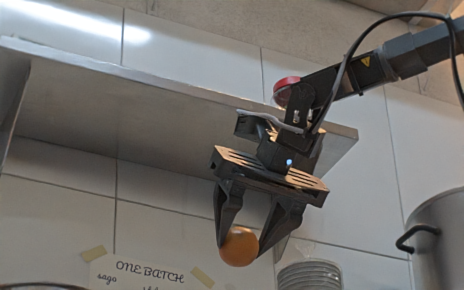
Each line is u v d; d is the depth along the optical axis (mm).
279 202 1254
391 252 1958
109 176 1762
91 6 1960
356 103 2145
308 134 1161
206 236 1784
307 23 2227
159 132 1722
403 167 2103
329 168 1829
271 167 1205
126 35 1959
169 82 1636
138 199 1763
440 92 2306
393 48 1137
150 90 1626
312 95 1167
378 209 2005
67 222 1673
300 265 1420
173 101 1652
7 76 1584
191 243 1762
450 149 2203
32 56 1546
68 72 1581
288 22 2201
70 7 1934
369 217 1983
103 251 1672
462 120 2276
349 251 1914
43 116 1674
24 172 1688
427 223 1701
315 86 1170
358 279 1886
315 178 1264
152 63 1949
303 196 1227
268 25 2167
